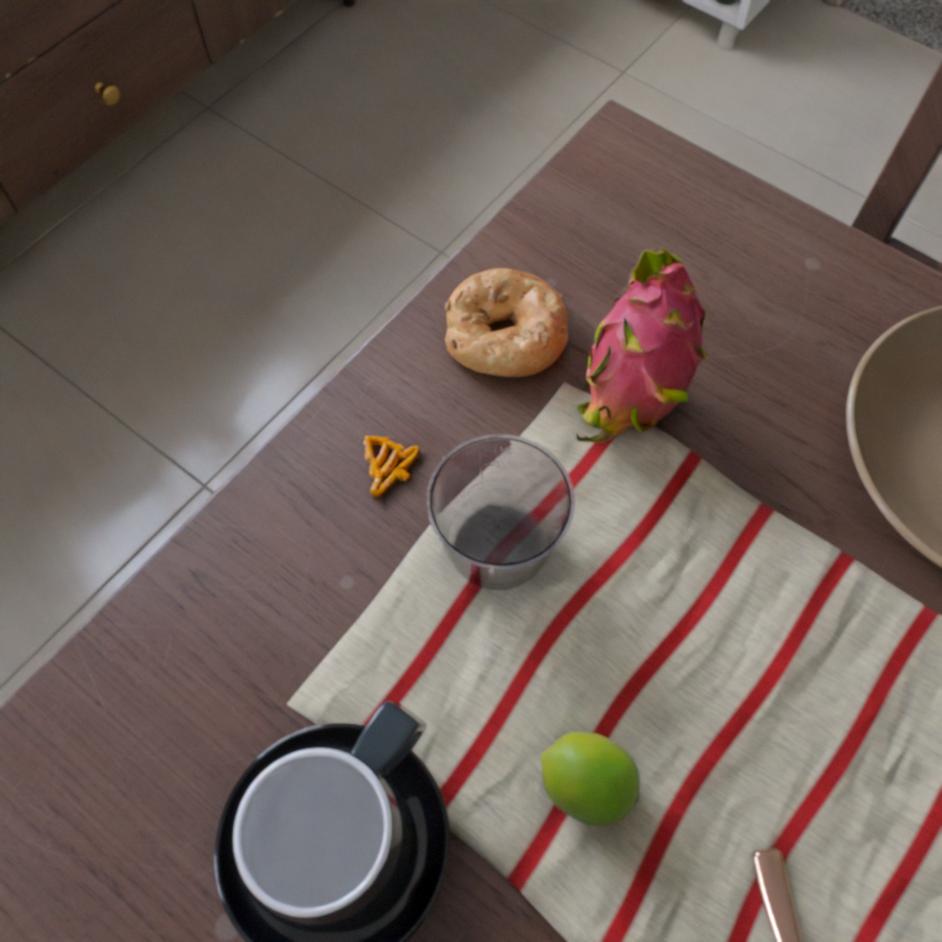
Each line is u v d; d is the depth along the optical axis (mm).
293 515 637
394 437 665
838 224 758
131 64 1575
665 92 1905
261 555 623
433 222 1743
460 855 540
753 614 606
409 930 501
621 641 597
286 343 1616
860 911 527
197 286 1671
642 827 546
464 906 527
